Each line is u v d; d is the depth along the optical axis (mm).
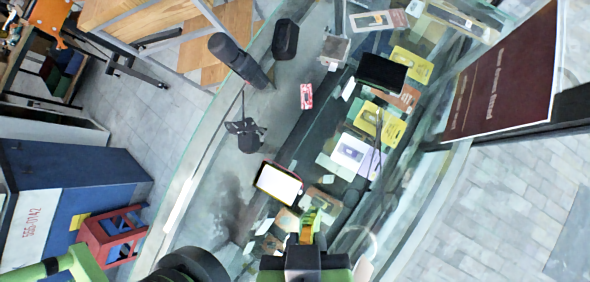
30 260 691
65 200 801
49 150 875
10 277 138
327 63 340
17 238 613
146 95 1560
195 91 1476
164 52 1598
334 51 319
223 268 319
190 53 970
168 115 1488
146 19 554
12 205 553
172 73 917
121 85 1638
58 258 194
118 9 450
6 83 1026
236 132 304
